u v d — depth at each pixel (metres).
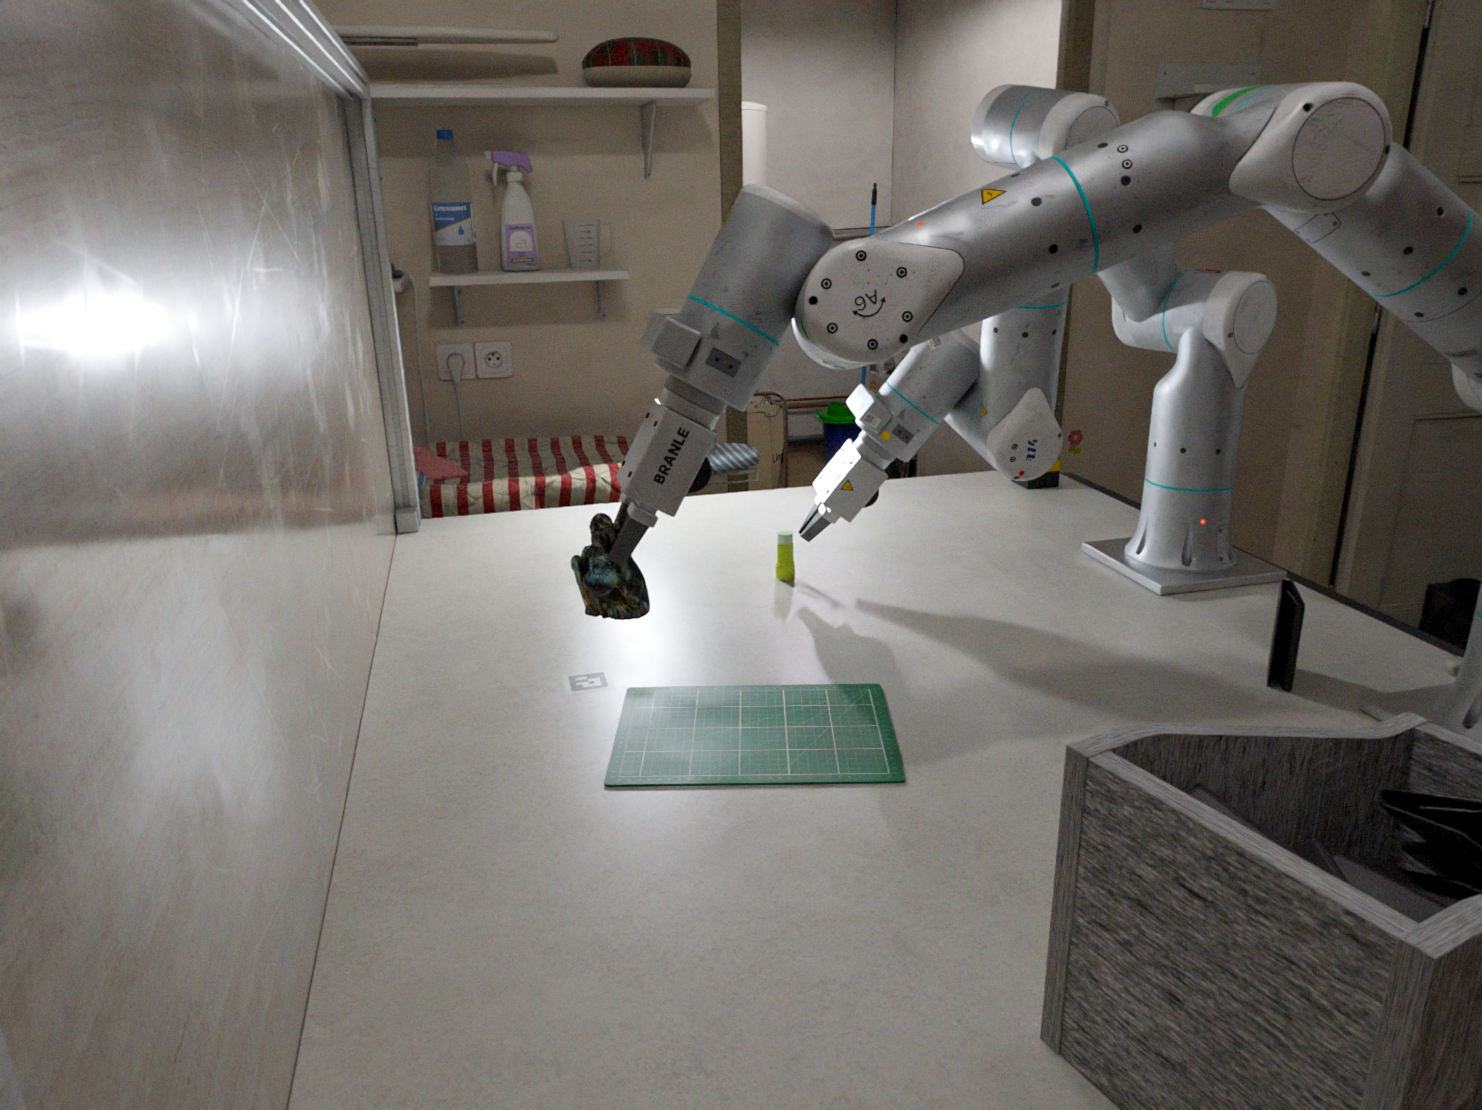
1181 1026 0.617
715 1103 0.687
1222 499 1.545
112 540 0.474
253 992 0.636
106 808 0.437
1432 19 2.627
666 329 0.953
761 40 5.356
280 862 0.739
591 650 1.372
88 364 0.466
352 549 1.270
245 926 0.632
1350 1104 0.527
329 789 0.958
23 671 0.374
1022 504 1.966
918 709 1.200
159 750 0.510
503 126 2.315
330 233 1.353
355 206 1.705
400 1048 0.736
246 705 0.686
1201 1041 0.606
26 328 0.405
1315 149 0.833
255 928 0.655
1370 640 1.357
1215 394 1.489
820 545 1.761
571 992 0.784
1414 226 0.931
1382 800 0.773
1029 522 1.860
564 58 2.302
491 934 0.848
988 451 1.434
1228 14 2.623
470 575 1.653
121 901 0.444
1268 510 3.110
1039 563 1.657
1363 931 0.504
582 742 1.142
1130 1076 0.662
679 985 0.789
